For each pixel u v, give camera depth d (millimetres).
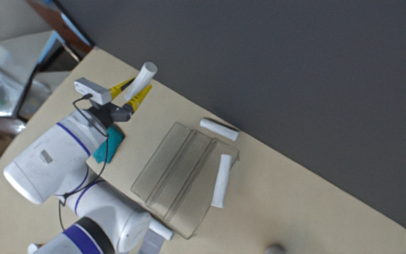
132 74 1003
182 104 879
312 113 409
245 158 737
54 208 805
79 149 404
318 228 605
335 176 583
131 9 518
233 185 709
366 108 302
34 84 1762
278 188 677
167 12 432
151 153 818
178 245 667
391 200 471
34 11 2029
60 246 320
